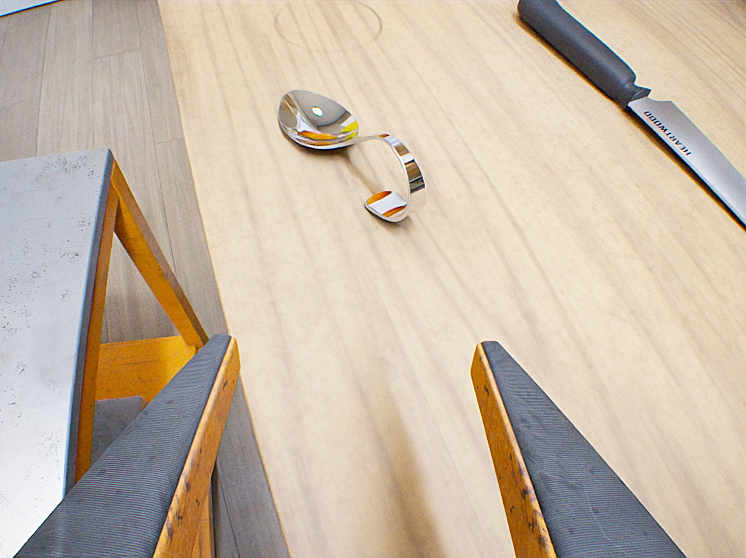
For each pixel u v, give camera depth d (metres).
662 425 0.194
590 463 0.072
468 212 0.247
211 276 1.181
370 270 0.225
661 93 0.321
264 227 0.233
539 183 0.262
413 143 0.271
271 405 0.188
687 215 0.259
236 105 0.279
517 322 0.215
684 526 0.172
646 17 0.383
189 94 0.282
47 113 1.459
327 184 0.250
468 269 0.229
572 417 0.194
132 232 0.546
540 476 0.071
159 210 1.277
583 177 0.268
